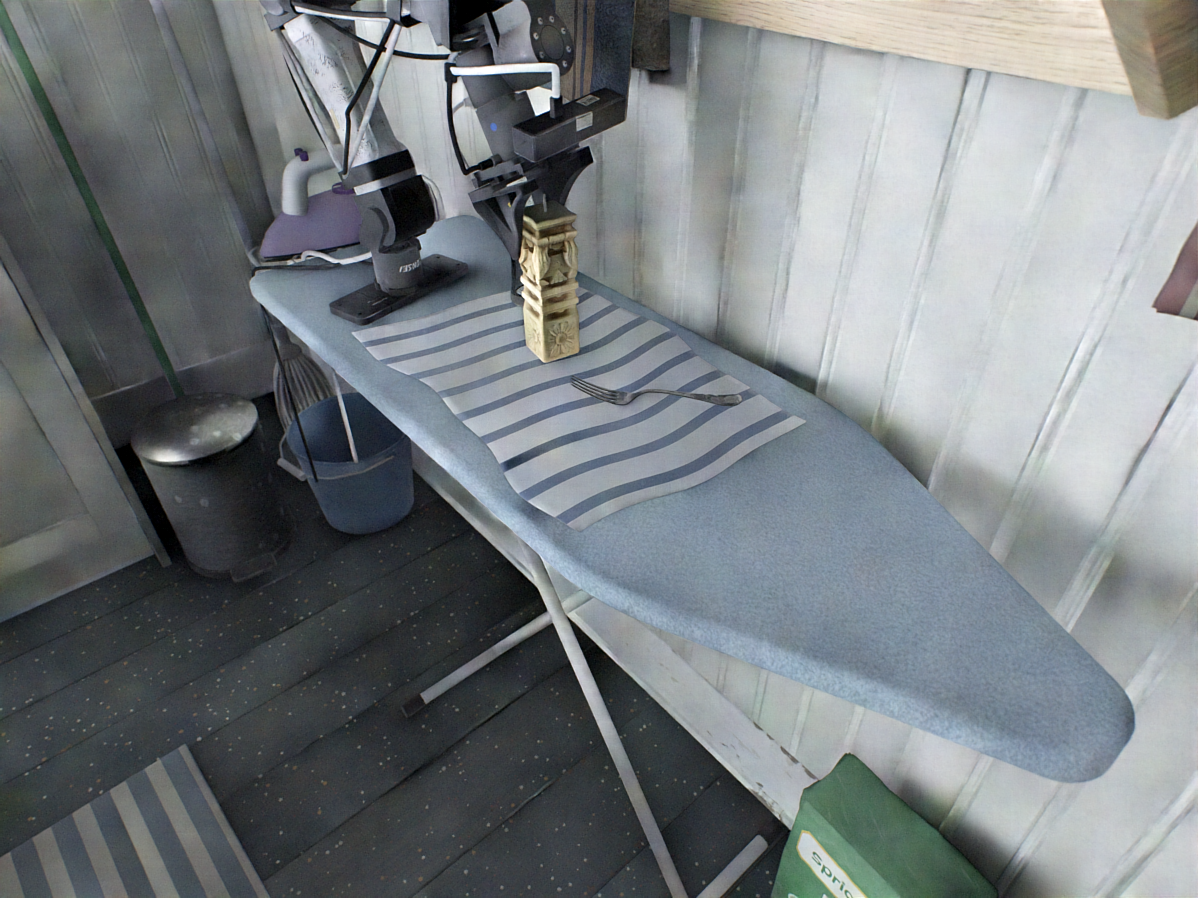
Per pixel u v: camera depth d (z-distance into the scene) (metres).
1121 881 0.898
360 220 1.216
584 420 0.840
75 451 1.609
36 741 1.518
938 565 0.675
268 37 1.738
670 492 0.747
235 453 1.676
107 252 1.997
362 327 0.999
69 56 1.775
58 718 1.556
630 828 1.377
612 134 1.025
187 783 1.439
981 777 0.996
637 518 0.720
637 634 1.541
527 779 1.447
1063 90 0.619
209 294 2.207
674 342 0.967
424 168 1.446
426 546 1.917
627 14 0.770
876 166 0.761
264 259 1.186
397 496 1.925
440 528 1.967
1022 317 0.714
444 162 1.382
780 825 1.355
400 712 1.557
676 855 1.342
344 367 0.934
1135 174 0.605
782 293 0.915
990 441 0.789
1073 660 0.599
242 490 1.726
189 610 1.764
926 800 1.096
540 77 0.737
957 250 0.734
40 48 1.738
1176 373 0.640
